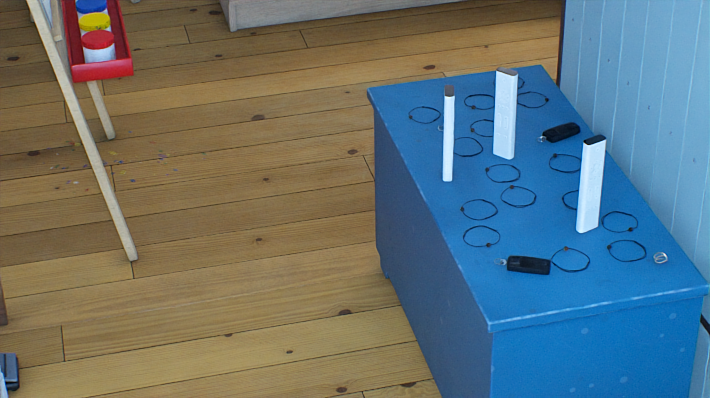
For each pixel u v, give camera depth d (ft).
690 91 7.375
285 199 10.466
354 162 10.893
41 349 9.017
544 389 7.264
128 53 9.160
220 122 11.467
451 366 7.941
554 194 7.841
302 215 10.278
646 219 7.611
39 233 10.147
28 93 11.958
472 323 7.330
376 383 8.668
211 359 8.897
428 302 8.278
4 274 9.724
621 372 7.335
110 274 9.699
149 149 11.123
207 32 12.887
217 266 9.753
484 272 7.227
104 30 9.222
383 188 9.081
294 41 12.695
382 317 9.229
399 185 8.590
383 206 9.167
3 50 12.659
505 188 7.903
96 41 9.087
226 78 12.117
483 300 7.026
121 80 12.124
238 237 10.052
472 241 7.466
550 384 7.255
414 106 8.727
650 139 7.981
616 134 8.483
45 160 11.012
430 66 12.229
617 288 7.088
